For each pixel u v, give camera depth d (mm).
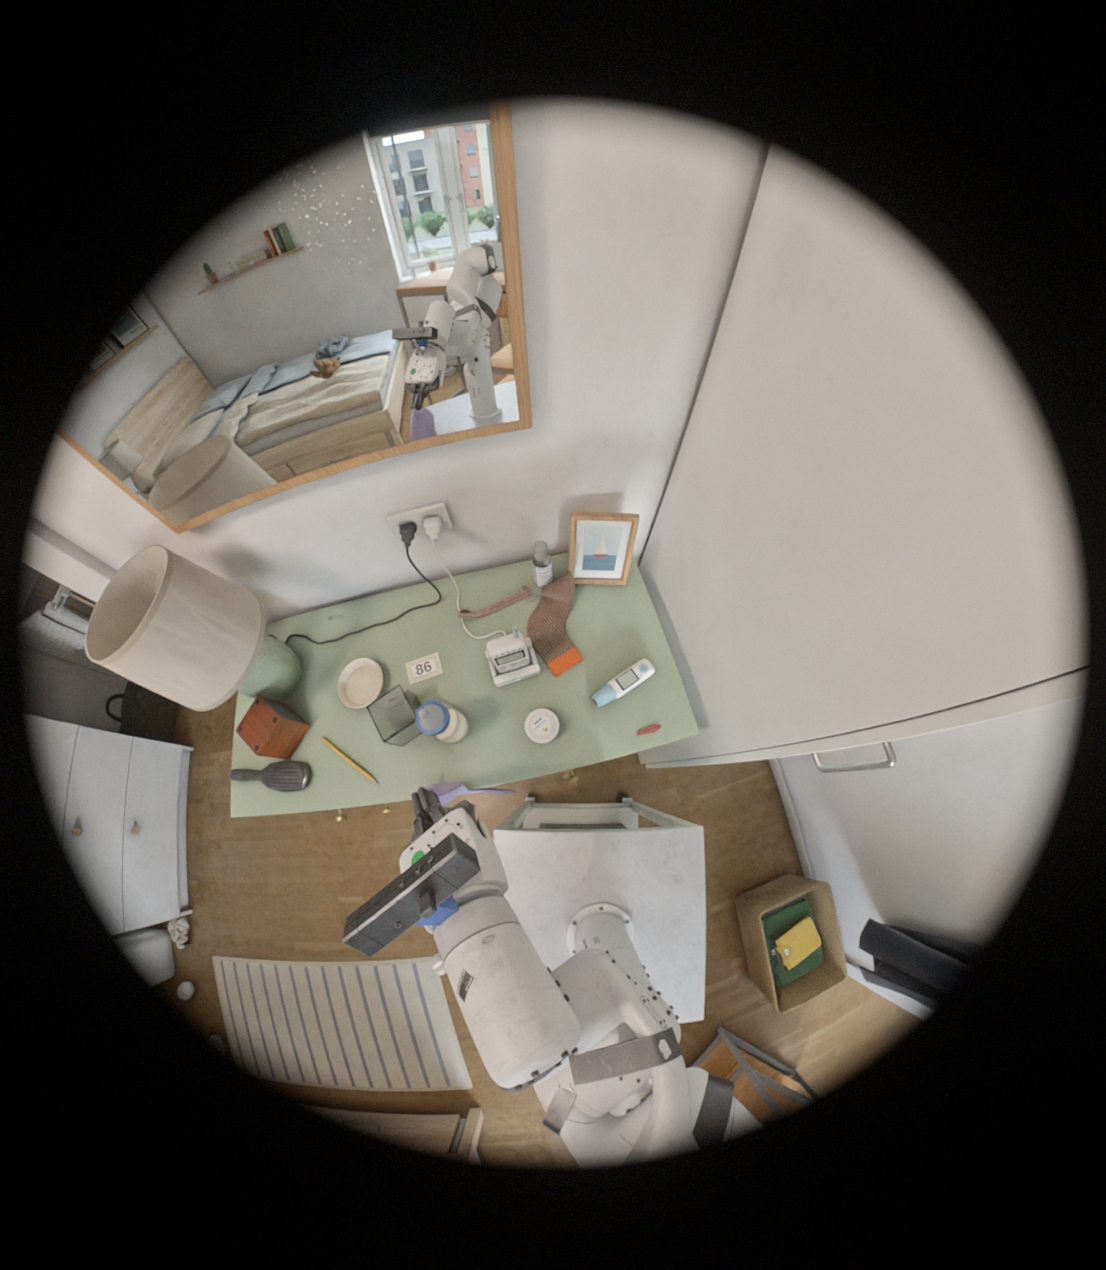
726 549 493
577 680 644
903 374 166
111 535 353
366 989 907
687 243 256
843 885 863
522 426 445
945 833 521
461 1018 882
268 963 908
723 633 555
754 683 488
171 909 856
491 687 640
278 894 1049
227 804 1198
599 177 192
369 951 183
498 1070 128
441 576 765
